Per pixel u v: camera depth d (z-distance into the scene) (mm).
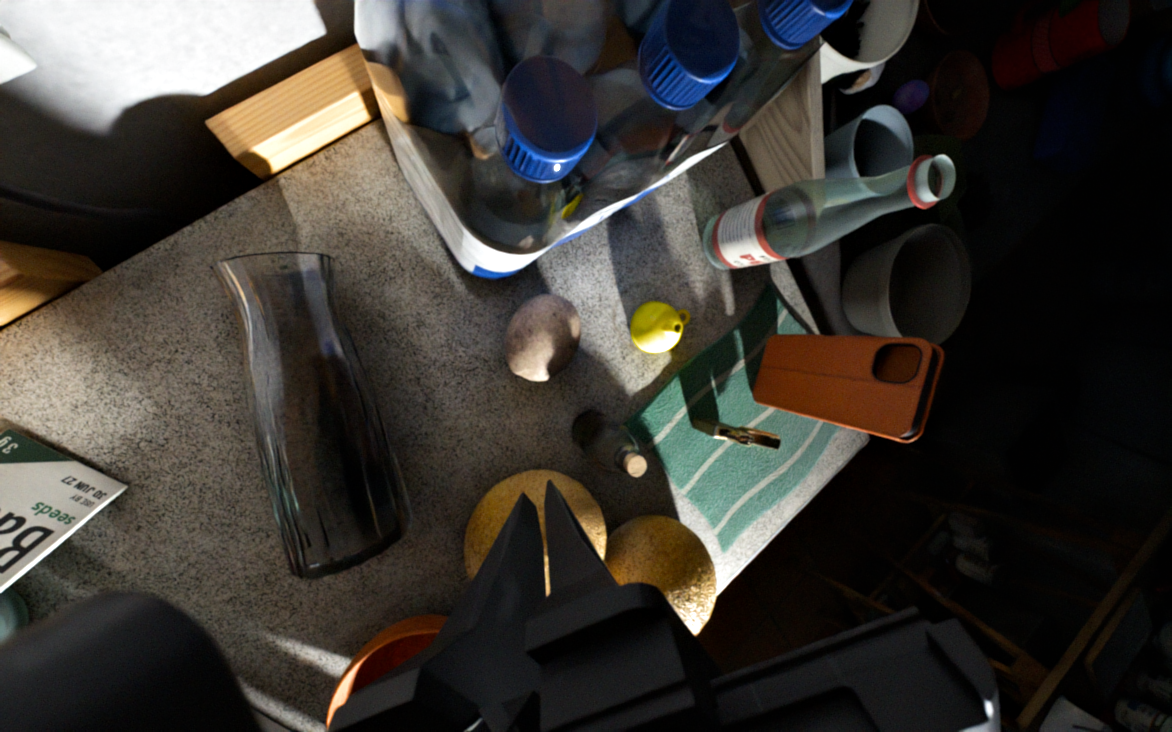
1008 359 2047
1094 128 573
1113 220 1901
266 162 259
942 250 475
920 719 60
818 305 490
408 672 85
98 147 221
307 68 246
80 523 244
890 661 67
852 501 1790
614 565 346
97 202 253
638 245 364
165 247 260
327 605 312
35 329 244
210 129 234
